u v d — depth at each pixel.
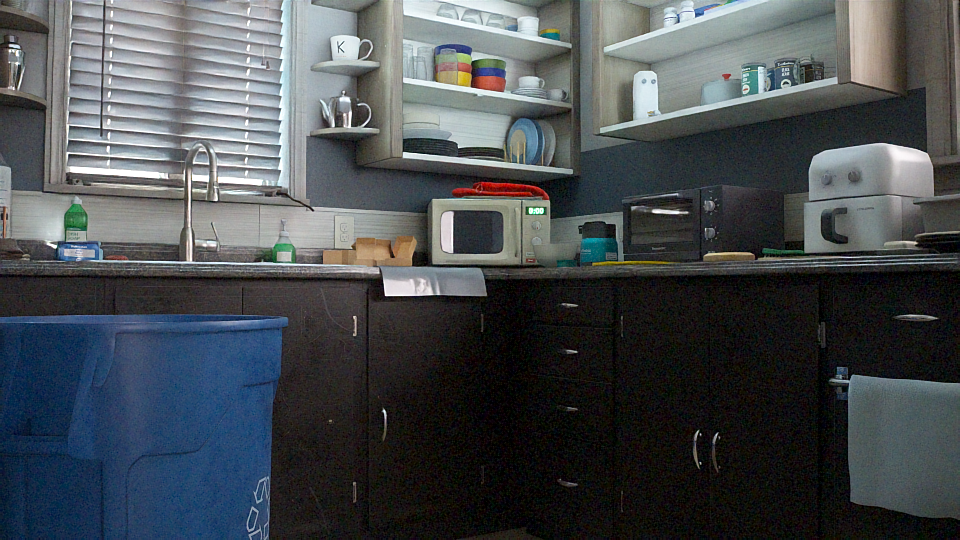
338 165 3.394
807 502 2.092
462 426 2.955
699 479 2.366
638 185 3.437
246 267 2.532
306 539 2.641
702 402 2.364
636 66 3.338
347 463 2.714
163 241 3.008
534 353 2.956
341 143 3.404
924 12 2.487
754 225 2.685
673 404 2.448
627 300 2.603
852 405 1.920
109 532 1.536
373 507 2.760
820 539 2.071
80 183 2.866
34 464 1.553
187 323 1.585
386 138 3.239
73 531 1.543
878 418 1.880
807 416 2.098
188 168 2.957
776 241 2.743
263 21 3.276
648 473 2.520
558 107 3.674
